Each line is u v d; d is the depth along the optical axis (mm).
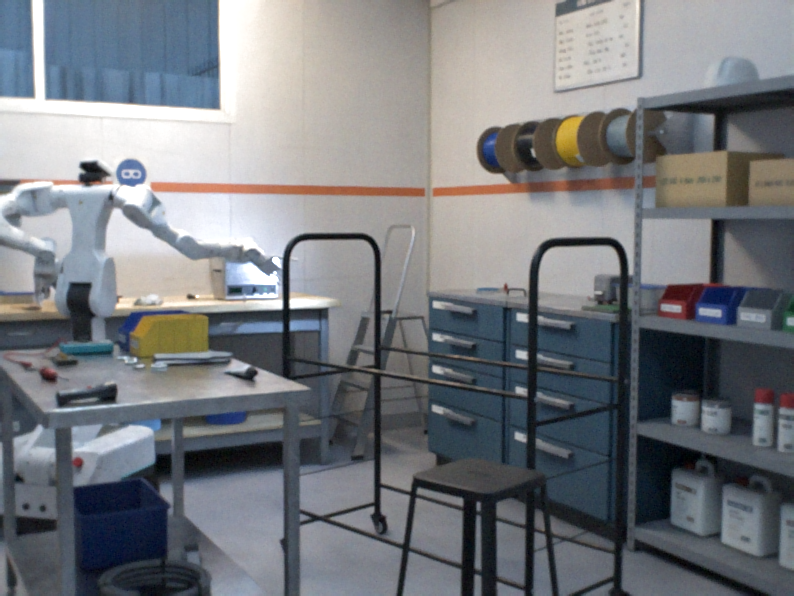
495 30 5465
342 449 5696
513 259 5387
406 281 6125
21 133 5004
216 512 4459
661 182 3816
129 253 5304
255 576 3659
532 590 2965
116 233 5264
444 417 5115
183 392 2628
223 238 5547
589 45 4741
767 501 3567
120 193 4261
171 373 2953
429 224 6172
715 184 3574
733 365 4037
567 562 3820
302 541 4060
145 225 4299
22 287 5058
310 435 5278
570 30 4864
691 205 3681
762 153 3606
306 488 4864
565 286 4993
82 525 3130
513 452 4573
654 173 4403
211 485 4913
